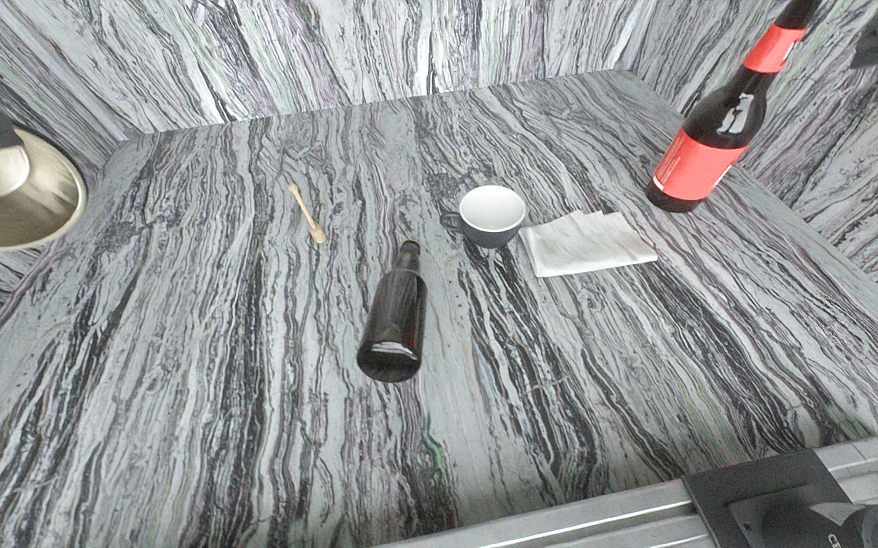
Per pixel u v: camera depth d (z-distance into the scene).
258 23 0.629
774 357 0.387
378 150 0.669
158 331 0.449
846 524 0.206
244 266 0.508
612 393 0.372
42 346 0.444
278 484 0.337
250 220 0.568
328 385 0.394
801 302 0.426
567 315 0.432
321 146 0.688
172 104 0.715
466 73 0.770
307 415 0.375
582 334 0.415
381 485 0.332
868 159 0.424
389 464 0.342
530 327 0.425
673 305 0.433
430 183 0.601
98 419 0.384
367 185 0.607
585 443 0.345
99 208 0.607
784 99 0.503
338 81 0.736
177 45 0.634
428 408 0.373
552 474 0.330
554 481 0.327
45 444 0.371
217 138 0.726
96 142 0.683
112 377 0.414
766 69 0.367
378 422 0.367
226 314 0.459
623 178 0.583
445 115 0.734
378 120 0.736
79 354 0.435
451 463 0.340
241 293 0.479
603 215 0.526
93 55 0.624
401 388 0.388
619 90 0.759
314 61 0.696
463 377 0.391
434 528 0.310
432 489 0.328
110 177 0.662
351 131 0.716
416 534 0.308
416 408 0.374
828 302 0.424
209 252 0.529
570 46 0.762
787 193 0.521
